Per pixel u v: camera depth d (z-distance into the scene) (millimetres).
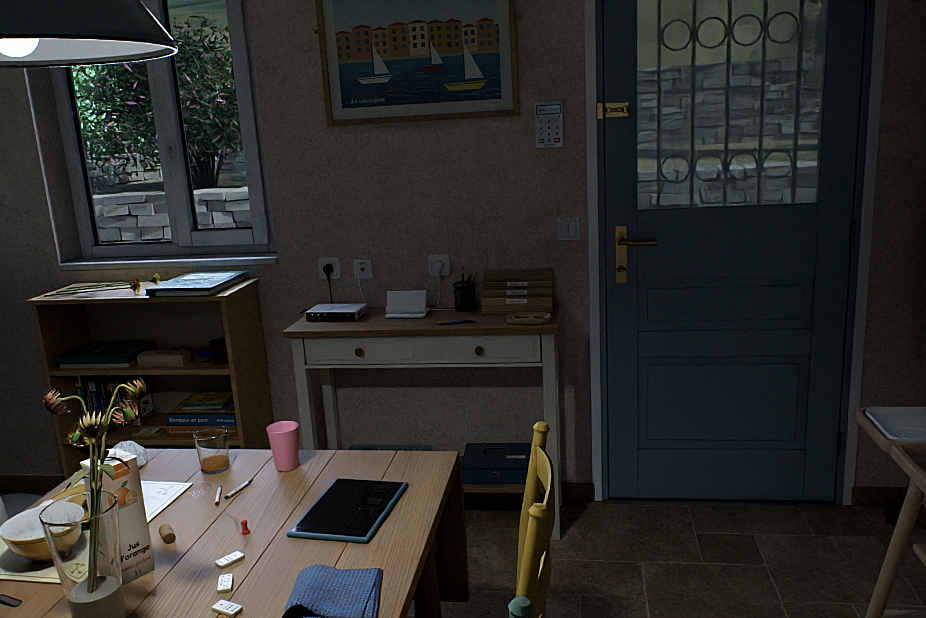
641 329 3035
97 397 3245
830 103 2730
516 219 2985
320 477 1790
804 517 2994
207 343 3275
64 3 942
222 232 3267
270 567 1434
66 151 3301
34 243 3300
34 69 3180
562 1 2773
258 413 3173
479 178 2967
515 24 2796
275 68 2976
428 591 1870
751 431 3063
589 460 3183
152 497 1728
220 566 1437
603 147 2875
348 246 3107
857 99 2715
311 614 1275
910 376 2919
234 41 3066
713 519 3015
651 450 3135
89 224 3384
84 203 3352
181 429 3101
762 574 2648
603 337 3049
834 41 2681
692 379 3046
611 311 3020
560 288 3026
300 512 1632
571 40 2800
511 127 2904
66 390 3184
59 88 3238
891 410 1945
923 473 1611
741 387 3026
